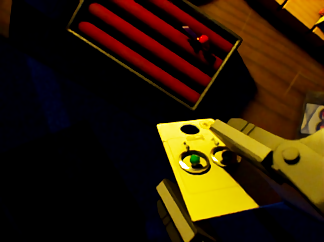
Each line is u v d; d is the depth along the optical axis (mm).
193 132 284
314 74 276
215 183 99
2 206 1068
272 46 272
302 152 67
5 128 1024
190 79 254
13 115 1017
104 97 280
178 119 282
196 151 116
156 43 249
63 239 1090
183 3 238
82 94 1008
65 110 1016
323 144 68
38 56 272
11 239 1062
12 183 1055
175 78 257
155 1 242
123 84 276
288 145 71
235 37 242
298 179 63
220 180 101
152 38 264
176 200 92
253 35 270
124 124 1026
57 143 1034
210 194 93
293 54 273
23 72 995
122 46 248
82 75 274
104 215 1077
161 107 280
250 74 276
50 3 234
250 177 103
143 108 280
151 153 1043
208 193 94
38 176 1052
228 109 281
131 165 1049
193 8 238
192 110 250
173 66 251
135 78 275
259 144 80
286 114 282
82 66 273
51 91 1006
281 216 1086
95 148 1038
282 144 73
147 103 279
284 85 278
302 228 1094
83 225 1083
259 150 78
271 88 278
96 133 1030
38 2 220
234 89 278
